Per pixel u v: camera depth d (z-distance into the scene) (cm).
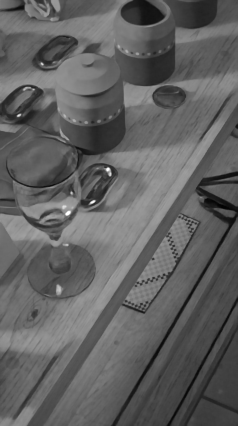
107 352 113.1
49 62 105.3
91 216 89.3
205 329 151.9
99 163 92.6
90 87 88.5
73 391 109.2
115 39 100.6
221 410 162.0
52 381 72.8
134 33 97.3
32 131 96.2
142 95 102.2
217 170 135.2
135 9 102.6
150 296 118.7
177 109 100.2
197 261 122.9
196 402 143.9
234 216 128.5
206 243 125.1
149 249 84.6
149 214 89.1
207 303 155.8
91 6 115.7
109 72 89.5
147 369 111.0
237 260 162.3
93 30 111.8
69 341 75.6
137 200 90.5
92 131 92.5
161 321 116.1
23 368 77.0
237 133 140.9
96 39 110.4
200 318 153.6
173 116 99.3
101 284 83.2
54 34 111.6
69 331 79.6
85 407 107.5
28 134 96.0
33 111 101.1
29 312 81.2
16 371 76.8
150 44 98.0
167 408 141.3
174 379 145.2
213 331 151.5
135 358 112.3
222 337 147.3
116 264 84.8
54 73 105.9
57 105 93.6
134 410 104.0
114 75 89.8
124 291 81.9
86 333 76.1
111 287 79.5
